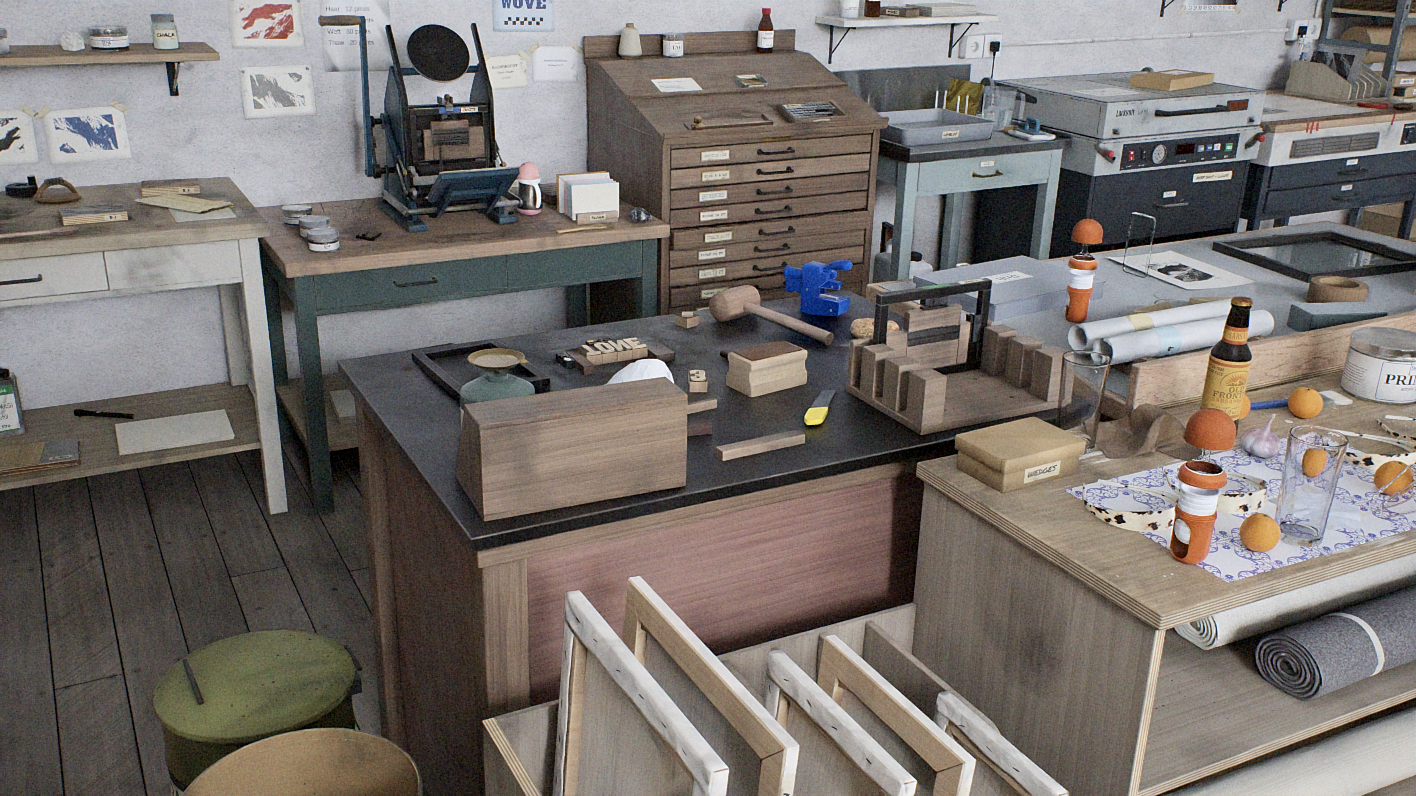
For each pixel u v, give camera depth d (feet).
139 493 12.563
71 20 11.825
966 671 6.369
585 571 6.060
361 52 11.991
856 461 6.459
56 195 11.618
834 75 14.573
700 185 13.166
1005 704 6.132
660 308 13.432
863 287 14.567
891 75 15.920
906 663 6.255
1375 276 9.765
